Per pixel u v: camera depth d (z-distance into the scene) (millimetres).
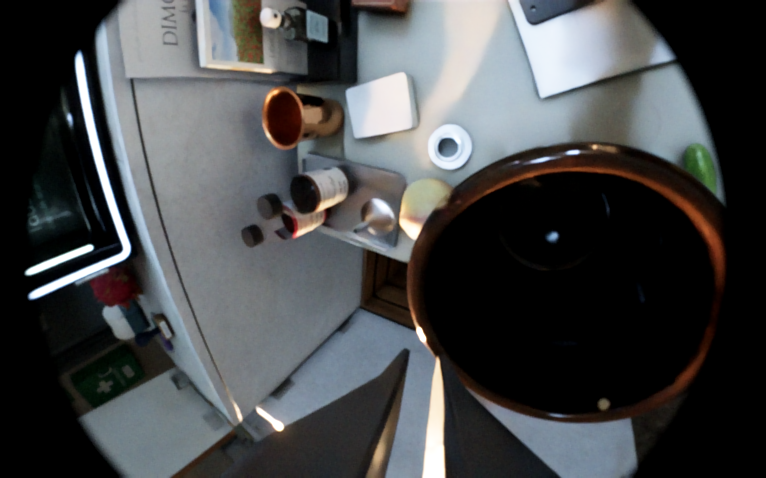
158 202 321
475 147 317
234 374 536
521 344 229
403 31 302
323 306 789
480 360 210
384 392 65
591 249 278
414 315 197
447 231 174
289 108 369
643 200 156
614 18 186
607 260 253
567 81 232
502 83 273
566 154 112
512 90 271
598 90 227
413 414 649
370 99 338
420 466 529
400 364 84
